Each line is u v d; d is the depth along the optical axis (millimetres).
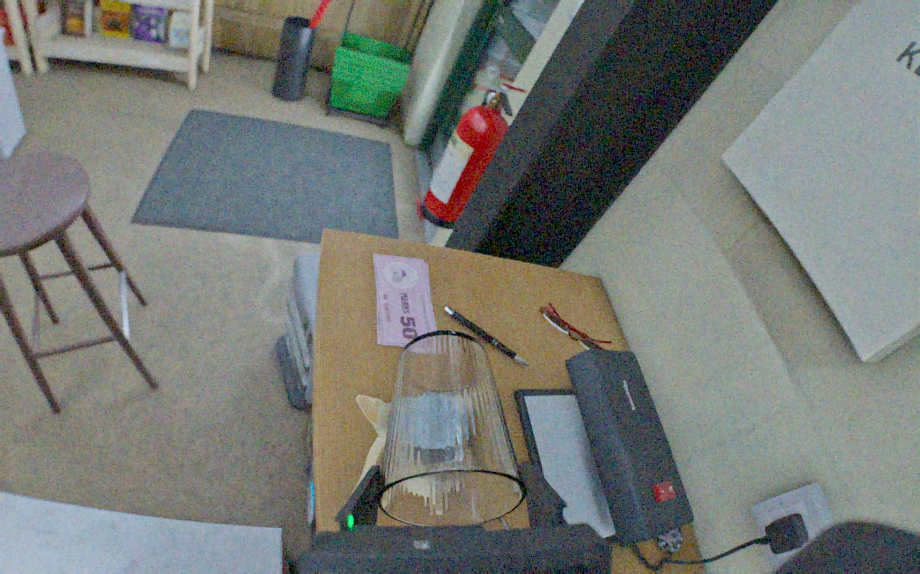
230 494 968
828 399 368
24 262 680
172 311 1168
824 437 365
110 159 1334
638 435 395
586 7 503
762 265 462
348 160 2024
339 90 2108
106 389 927
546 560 112
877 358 306
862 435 326
